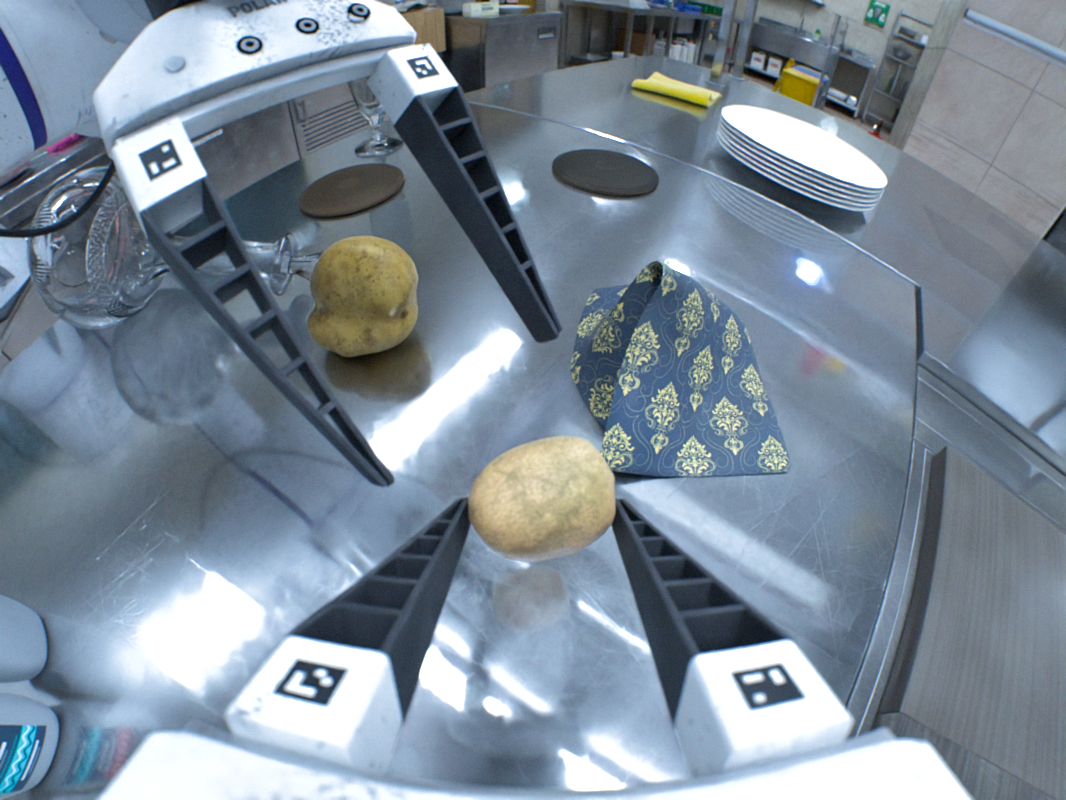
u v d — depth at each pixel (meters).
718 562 0.216
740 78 0.977
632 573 0.119
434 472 0.245
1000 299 0.413
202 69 0.080
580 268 0.357
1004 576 0.184
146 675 0.154
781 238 0.415
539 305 0.152
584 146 0.522
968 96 1.063
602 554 0.220
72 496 0.209
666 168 0.495
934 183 0.691
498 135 0.538
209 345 0.299
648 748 0.159
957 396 0.307
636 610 0.202
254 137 1.396
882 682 0.174
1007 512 0.213
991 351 0.331
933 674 0.156
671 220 0.414
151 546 0.199
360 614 0.080
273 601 0.193
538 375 0.288
